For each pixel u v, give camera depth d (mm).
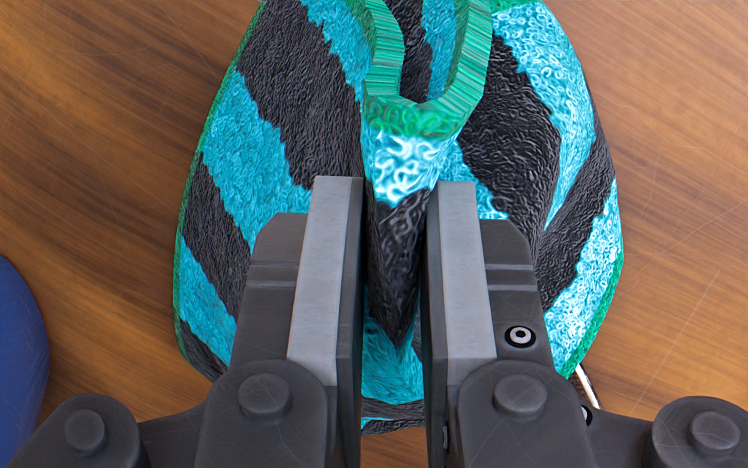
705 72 231
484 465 68
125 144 171
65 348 176
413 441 231
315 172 124
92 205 171
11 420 125
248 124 147
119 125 169
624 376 253
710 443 75
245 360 76
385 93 94
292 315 78
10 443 120
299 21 142
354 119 115
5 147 152
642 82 224
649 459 77
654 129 230
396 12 136
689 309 255
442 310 85
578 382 243
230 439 62
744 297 261
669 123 231
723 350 265
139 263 181
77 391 181
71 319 175
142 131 172
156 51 168
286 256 91
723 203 247
